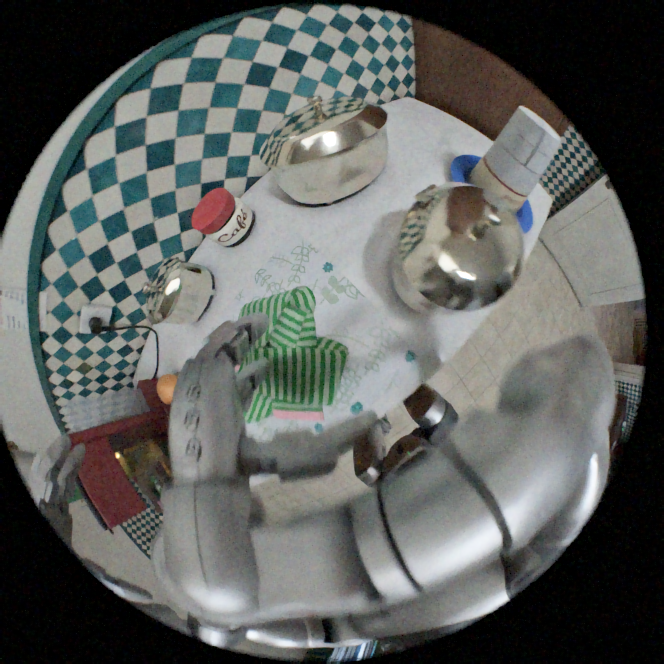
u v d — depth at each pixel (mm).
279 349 265
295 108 192
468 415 52
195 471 57
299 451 91
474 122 162
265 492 1297
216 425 76
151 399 331
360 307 261
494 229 102
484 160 131
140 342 405
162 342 386
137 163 117
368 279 258
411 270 145
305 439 98
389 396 250
